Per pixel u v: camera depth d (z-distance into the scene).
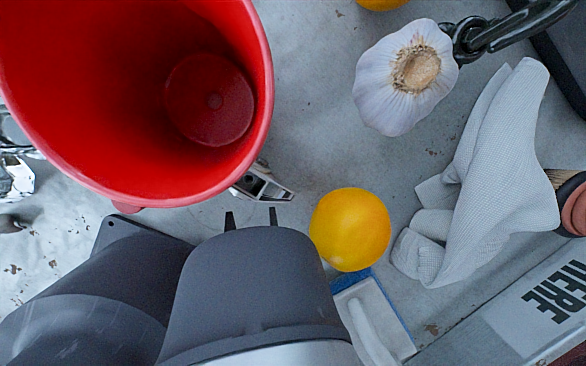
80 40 0.097
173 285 0.161
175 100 0.163
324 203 0.163
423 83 0.108
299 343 0.060
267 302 0.077
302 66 0.169
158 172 0.116
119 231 0.191
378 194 0.204
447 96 0.183
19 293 0.209
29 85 0.084
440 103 0.184
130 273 0.150
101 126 0.110
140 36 0.120
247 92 0.165
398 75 0.106
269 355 0.056
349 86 0.176
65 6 0.086
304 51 0.167
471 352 0.229
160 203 0.094
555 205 0.140
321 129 0.184
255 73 0.116
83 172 0.090
